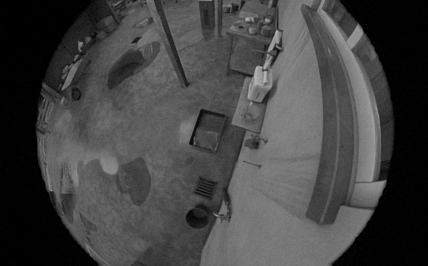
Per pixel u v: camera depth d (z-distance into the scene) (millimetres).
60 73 2199
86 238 1137
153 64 2219
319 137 271
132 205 1523
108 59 2415
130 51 2412
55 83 2092
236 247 460
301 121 391
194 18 2700
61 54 1750
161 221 1470
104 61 2412
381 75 757
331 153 173
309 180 255
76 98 1997
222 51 2259
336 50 237
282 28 970
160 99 1985
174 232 1425
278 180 418
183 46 2335
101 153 1744
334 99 192
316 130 292
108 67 2316
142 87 2070
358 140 162
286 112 549
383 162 853
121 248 1246
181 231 1432
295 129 421
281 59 843
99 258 961
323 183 166
